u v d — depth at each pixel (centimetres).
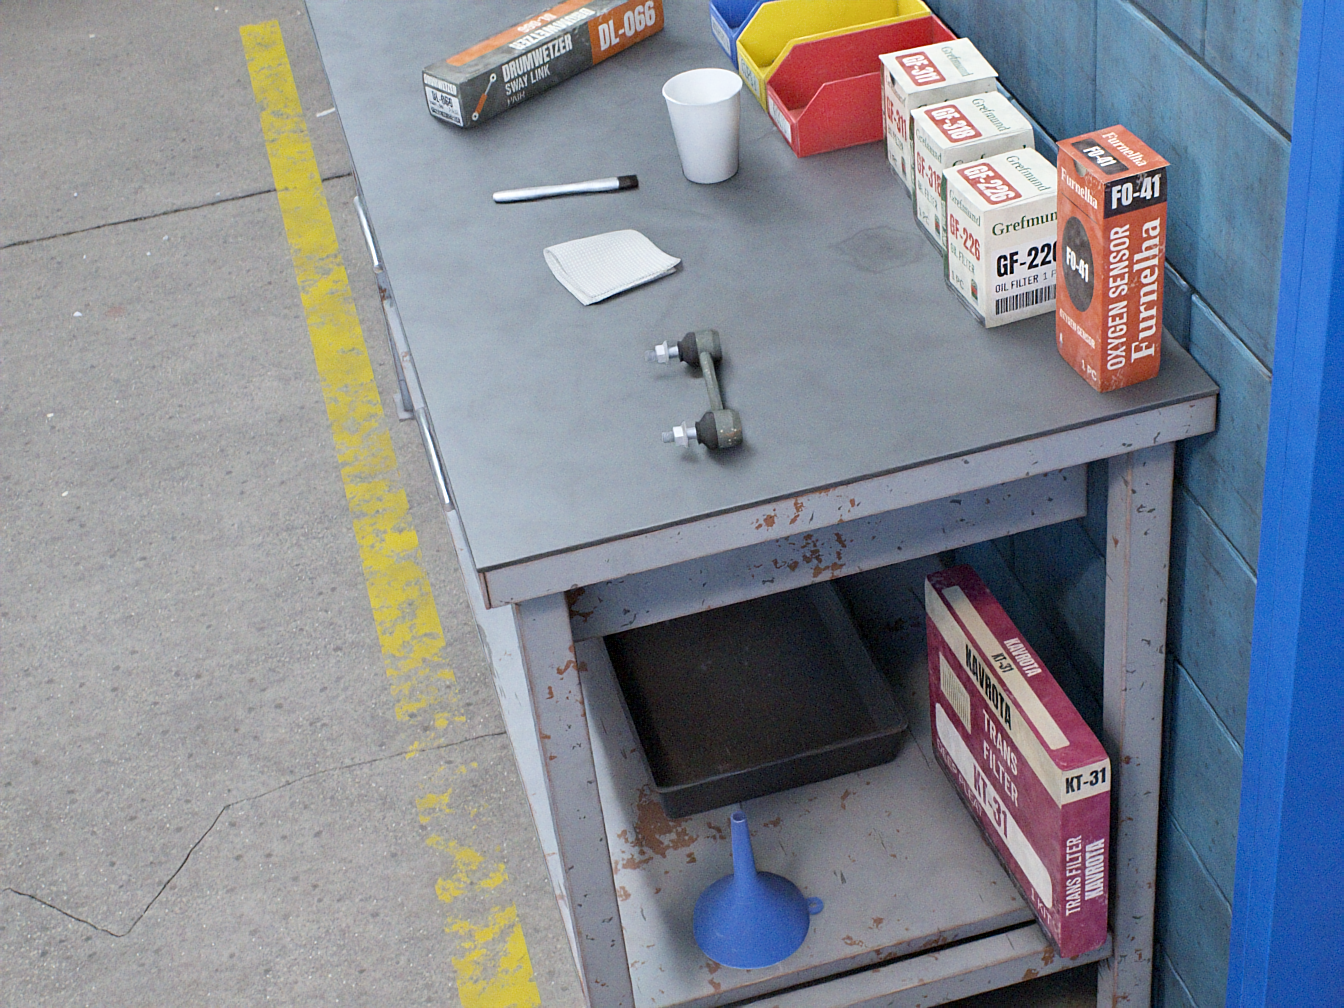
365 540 321.0
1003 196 181.7
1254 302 166.7
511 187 218.3
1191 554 191.8
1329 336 154.1
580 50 237.3
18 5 510.3
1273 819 184.2
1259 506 174.8
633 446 178.2
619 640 260.4
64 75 474.0
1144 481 184.7
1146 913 217.6
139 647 306.0
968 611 218.0
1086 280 172.8
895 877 224.5
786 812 234.0
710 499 171.0
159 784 281.9
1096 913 210.7
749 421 179.3
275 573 316.8
